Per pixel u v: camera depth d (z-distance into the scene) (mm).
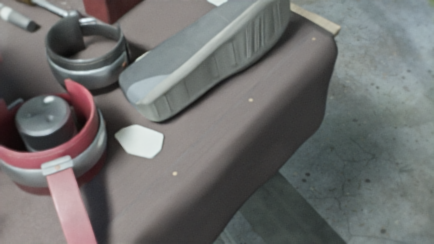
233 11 693
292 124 783
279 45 780
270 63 758
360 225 1570
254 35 717
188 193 631
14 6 852
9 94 733
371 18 2140
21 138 678
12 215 615
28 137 616
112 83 718
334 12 2169
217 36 685
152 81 662
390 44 2044
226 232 1320
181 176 635
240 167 705
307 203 1617
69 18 737
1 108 624
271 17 722
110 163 657
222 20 691
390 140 1760
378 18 2139
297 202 1618
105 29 761
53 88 738
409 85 1910
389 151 1733
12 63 771
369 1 2206
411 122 1805
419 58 1993
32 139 616
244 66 733
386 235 1548
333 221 1580
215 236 745
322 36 781
